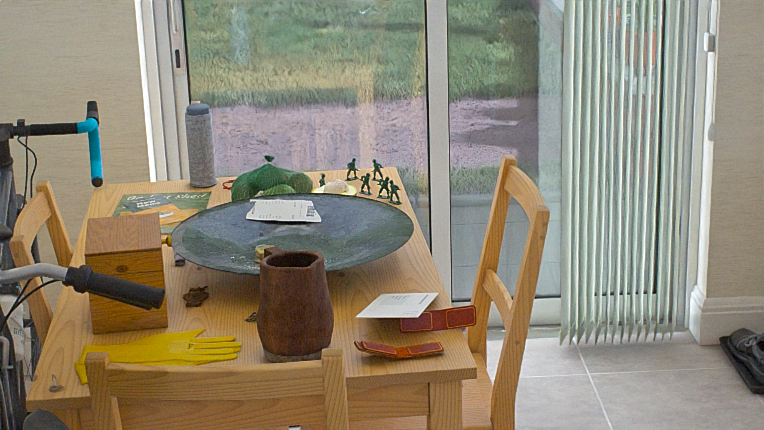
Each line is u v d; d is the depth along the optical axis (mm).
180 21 3806
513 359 2598
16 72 3713
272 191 2981
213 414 2230
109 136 3780
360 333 2369
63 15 3667
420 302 2429
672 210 4093
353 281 2607
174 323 2438
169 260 2751
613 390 3764
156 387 1946
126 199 3134
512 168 2817
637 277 4171
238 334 2382
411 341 2330
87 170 3809
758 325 4017
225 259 2600
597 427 3560
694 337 4085
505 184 2844
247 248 2710
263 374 1926
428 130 3944
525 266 2540
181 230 2720
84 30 3682
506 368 2603
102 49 3701
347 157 5775
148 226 2481
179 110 3895
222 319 2449
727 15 3731
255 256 2665
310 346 2227
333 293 2552
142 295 2172
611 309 4192
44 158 3793
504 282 4156
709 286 3991
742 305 3999
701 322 4008
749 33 3750
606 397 3724
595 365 3922
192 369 1928
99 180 3215
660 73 3979
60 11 3663
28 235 2599
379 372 2215
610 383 3806
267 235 2780
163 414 2220
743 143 3852
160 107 3871
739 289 3997
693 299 4088
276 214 2841
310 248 2699
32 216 2670
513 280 4155
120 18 3675
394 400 2257
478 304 2933
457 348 2296
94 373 1948
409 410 2266
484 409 2705
